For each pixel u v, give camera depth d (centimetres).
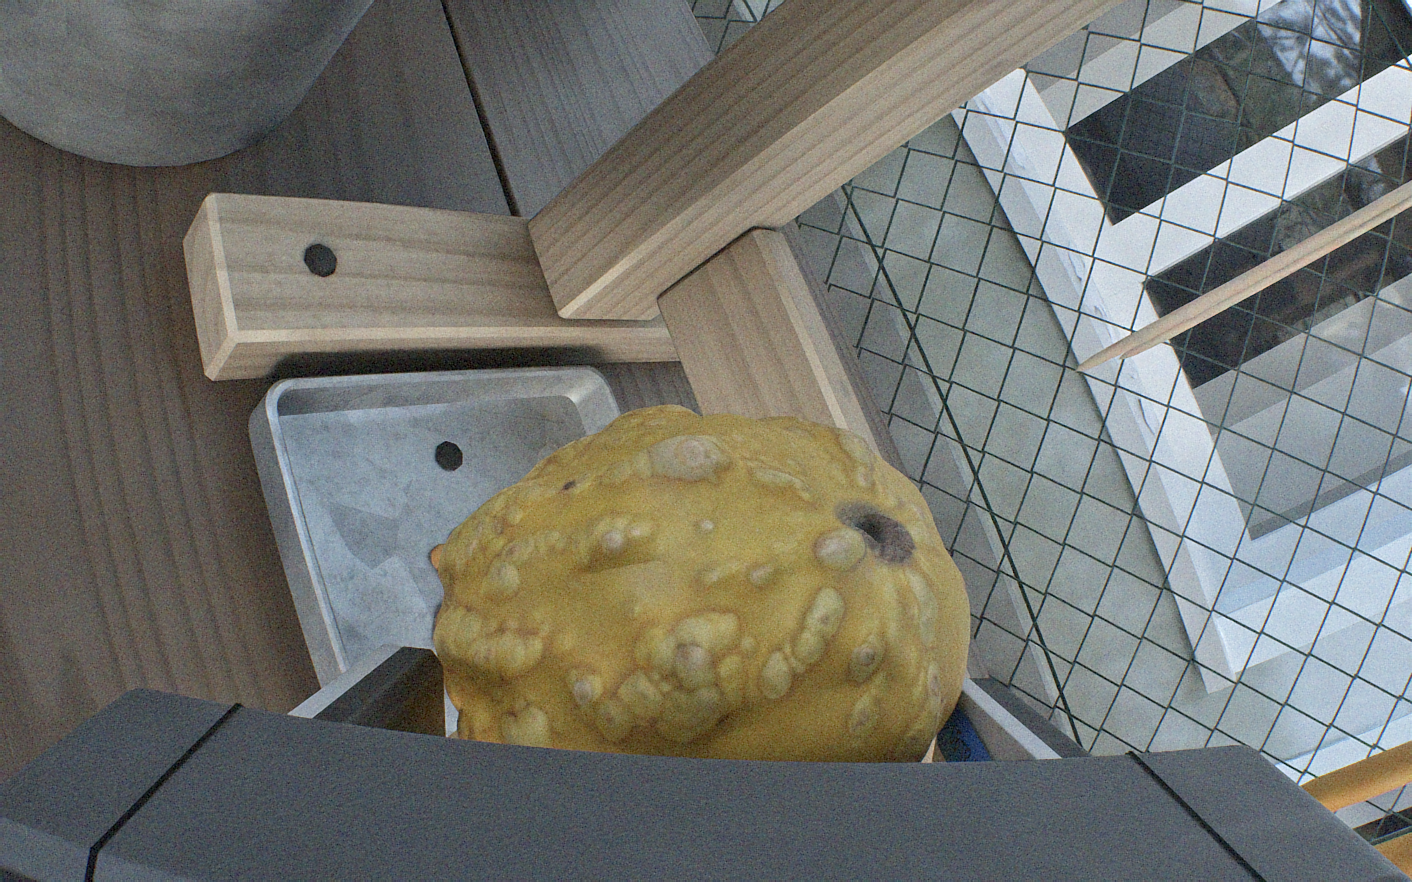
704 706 9.0
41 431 16.6
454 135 31.3
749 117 22.7
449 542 11.6
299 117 26.0
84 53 16.4
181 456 19.3
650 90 43.3
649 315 30.4
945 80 21.6
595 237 26.3
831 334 46.1
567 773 5.6
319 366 22.5
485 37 35.1
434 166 29.8
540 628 10.0
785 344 26.0
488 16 35.9
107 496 17.5
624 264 25.9
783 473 10.5
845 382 26.2
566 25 40.2
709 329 27.6
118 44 16.6
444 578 11.7
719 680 9.0
